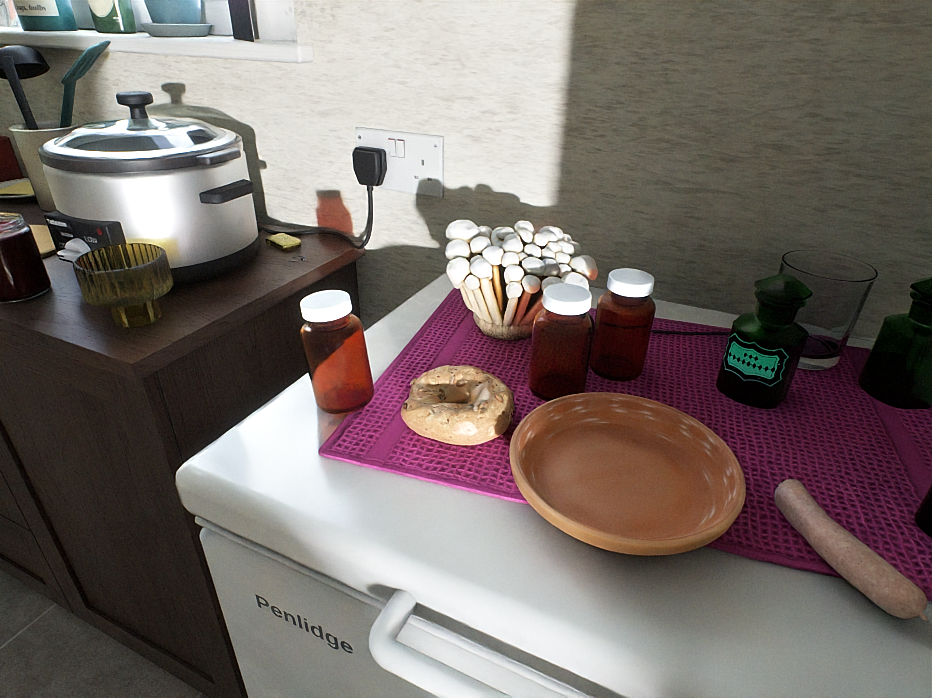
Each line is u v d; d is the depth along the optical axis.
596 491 0.402
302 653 0.482
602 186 0.754
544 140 0.760
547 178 0.781
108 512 0.882
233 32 0.934
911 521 0.396
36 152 0.987
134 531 0.872
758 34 0.612
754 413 0.503
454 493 0.417
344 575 0.388
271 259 0.869
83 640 1.213
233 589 0.484
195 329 0.675
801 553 0.371
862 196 0.636
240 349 0.773
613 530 0.375
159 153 0.691
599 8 0.665
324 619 0.438
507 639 0.341
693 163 0.695
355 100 0.854
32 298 0.738
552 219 0.804
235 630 0.521
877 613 0.338
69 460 0.858
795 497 0.386
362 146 0.869
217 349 0.736
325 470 0.435
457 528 0.388
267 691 0.554
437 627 0.387
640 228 0.757
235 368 0.773
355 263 0.966
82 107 1.116
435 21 0.752
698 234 0.729
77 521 0.956
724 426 0.486
